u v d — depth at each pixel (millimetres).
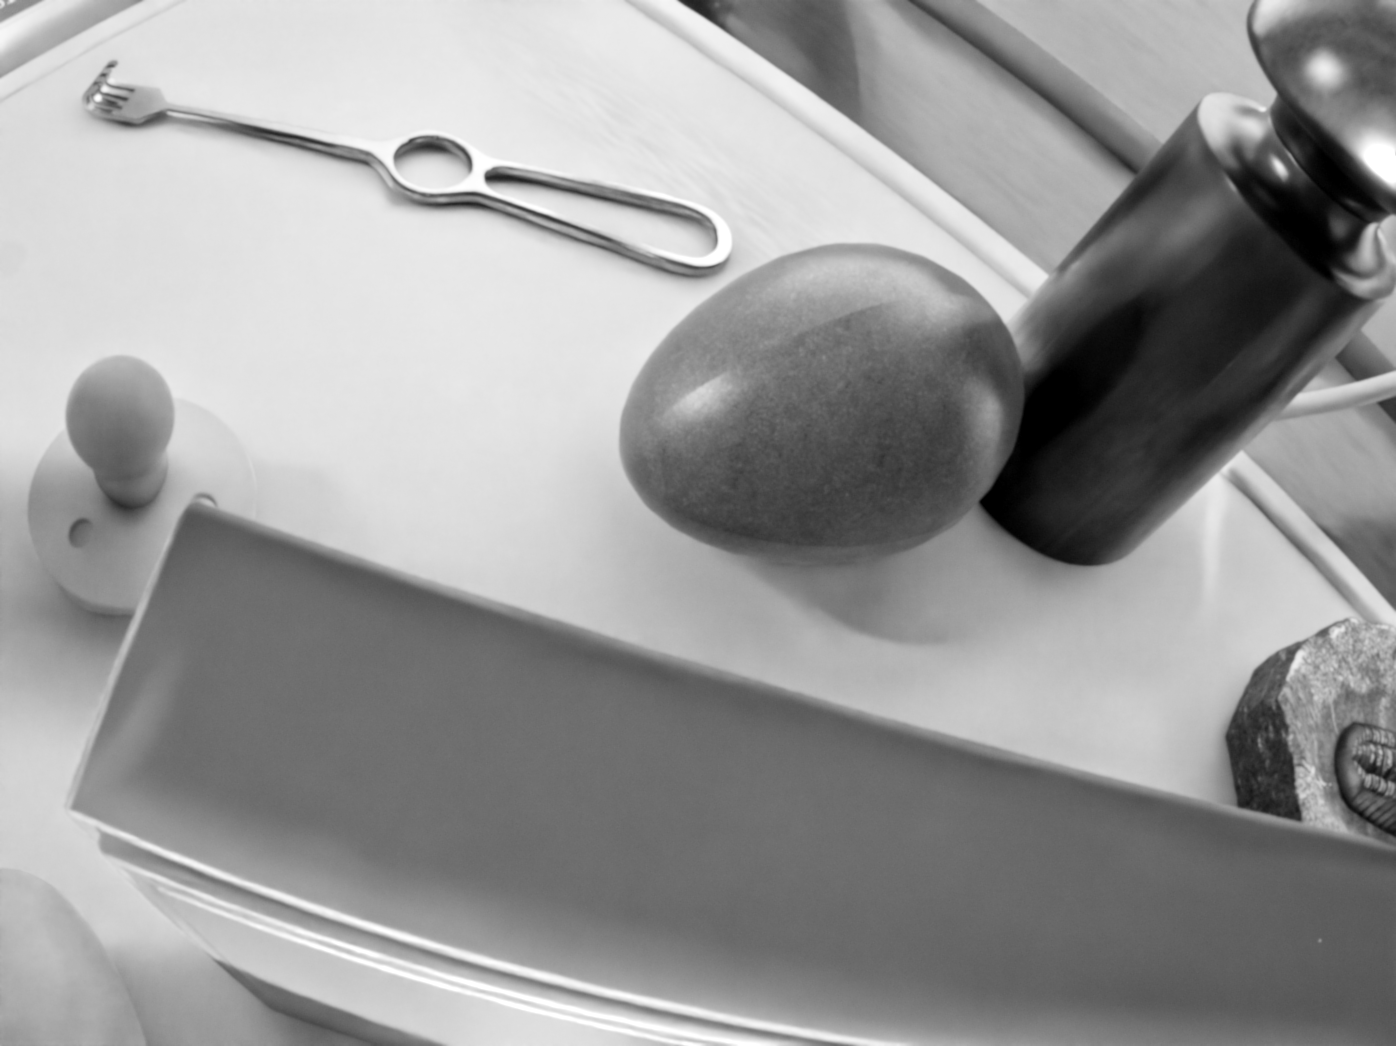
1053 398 216
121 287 208
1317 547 269
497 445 216
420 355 221
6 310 197
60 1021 112
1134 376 198
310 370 212
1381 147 137
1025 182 365
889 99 378
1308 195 162
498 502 210
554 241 246
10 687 164
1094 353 203
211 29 253
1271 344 177
